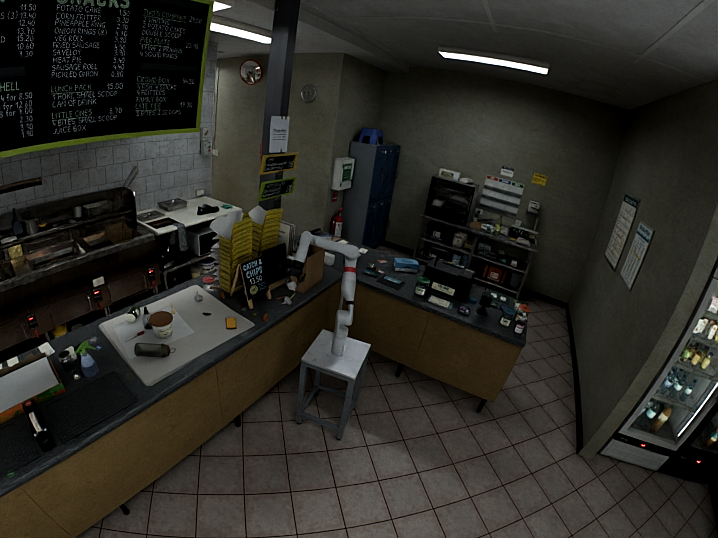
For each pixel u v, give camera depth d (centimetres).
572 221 411.6
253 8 221.4
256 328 202.3
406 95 495.9
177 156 380.7
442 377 262.8
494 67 355.7
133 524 136.6
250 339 193.9
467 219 454.8
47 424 106.0
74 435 106.7
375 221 525.7
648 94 222.8
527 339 365.6
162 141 355.1
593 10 125.9
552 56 239.2
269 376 232.1
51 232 248.5
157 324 171.8
